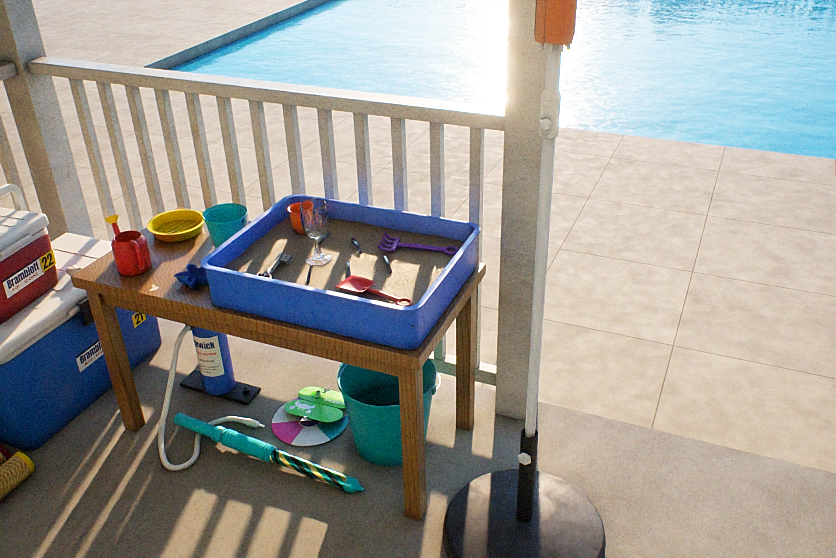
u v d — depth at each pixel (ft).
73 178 9.362
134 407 7.960
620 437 7.822
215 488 7.371
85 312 8.000
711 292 11.046
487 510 6.758
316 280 6.515
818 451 8.326
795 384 9.280
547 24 4.483
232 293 6.471
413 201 13.826
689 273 11.501
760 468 7.414
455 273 6.535
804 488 7.187
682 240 12.362
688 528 6.828
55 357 7.837
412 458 6.605
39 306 7.796
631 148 15.665
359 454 7.710
